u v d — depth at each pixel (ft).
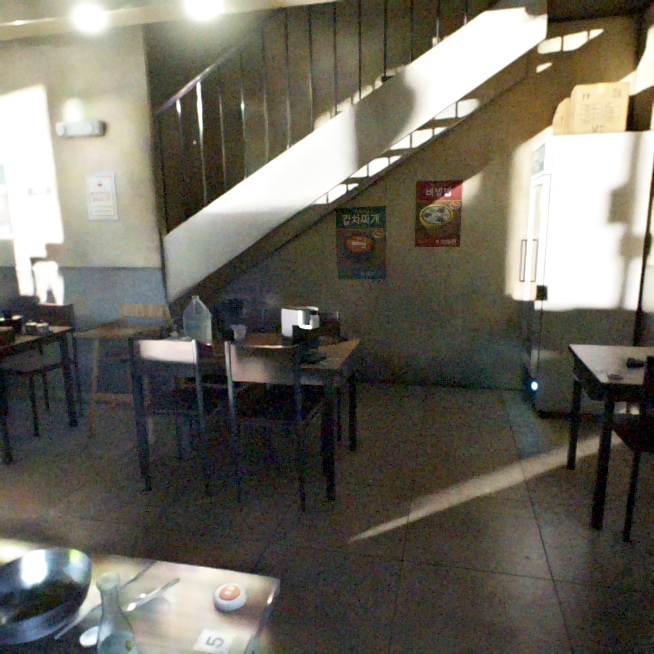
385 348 14.787
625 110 10.516
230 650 2.861
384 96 10.644
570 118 11.265
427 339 14.455
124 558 3.662
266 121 11.347
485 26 9.966
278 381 8.050
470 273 13.821
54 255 13.084
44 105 12.289
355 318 14.807
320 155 11.188
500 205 13.301
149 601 3.242
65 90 12.087
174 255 12.472
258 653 3.406
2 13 9.448
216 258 12.238
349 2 13.127
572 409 9.482
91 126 11.756
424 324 14.388
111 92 11.838
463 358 14.334
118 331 11.036
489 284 13.768
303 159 11.289
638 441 7.184
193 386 10.453
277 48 13.762
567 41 12.220
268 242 14.779
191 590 3.332
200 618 3.096
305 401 9.220
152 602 3.233
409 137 13.327
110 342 13.226
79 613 3.153
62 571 3.358
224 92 14.328
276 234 14.676
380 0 12.955
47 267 13.179
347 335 14.967
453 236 13.716
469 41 10.081
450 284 14.000
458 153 13.275
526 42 9.864
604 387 7.316
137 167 12.072
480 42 10.041
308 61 13.650
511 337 13.921
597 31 12.042
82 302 13.171
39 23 9.454
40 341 10.931
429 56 10.298
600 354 8.760
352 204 14.159
